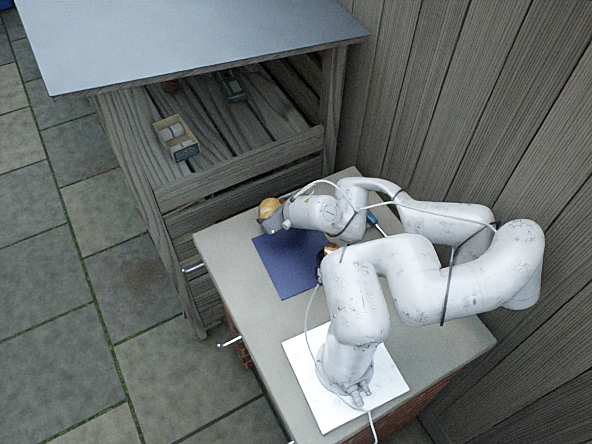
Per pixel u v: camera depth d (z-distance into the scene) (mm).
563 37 656
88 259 2113
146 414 1739
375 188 985
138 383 1803
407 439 1710
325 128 1298
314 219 954
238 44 940
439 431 1622
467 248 899
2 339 1889
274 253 1165
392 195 953
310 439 924
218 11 1009
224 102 1369
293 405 961
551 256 840
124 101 1361
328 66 1141
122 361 1851
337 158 1487
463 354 1031
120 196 2323
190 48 908
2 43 3016
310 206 962
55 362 1841
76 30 895
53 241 2162
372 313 732
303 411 955
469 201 985
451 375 1234
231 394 1788
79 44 868
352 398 957
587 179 718
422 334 1056
